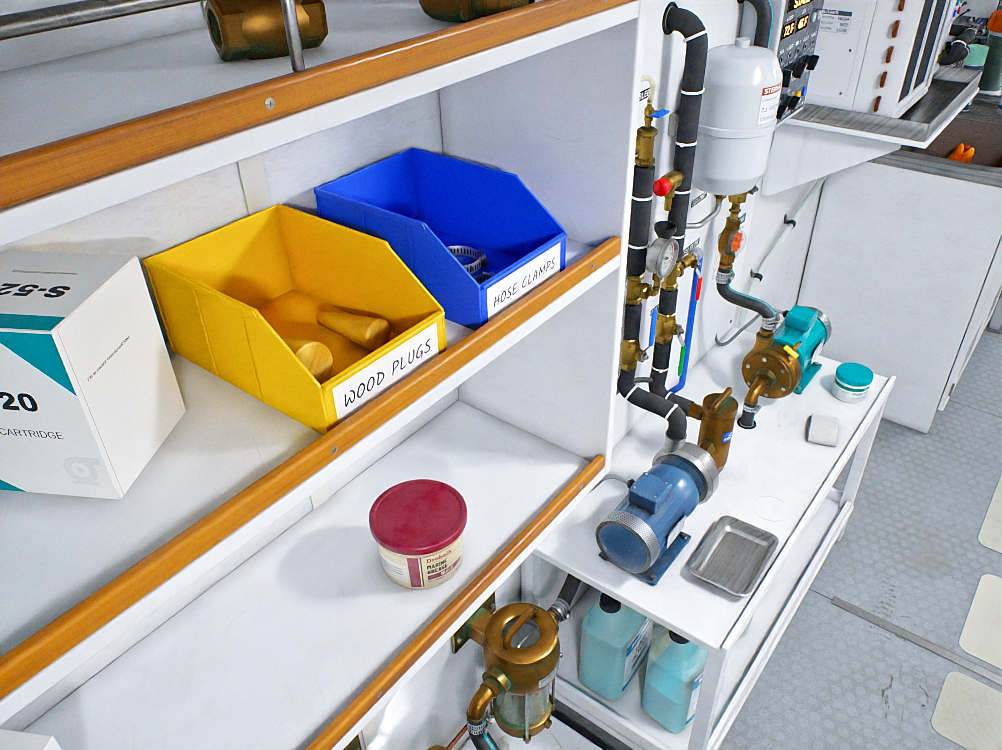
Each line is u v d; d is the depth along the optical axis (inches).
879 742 71.25
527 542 38.66
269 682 33.17
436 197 37.12
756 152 57.00
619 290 37.29
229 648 34.57
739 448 70.92
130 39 25.94
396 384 27.66
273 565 38.37
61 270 23.01
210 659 34.14
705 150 57.48
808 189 94.86
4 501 23.71
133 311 23.71
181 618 35.93
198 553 21.58
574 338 40.43
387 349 26.39
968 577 86.20
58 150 15.17
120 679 33.43
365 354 29.51
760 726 72.72
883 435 105.88
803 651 79.08
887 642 79.73
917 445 104.09
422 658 34.05
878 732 72.02
